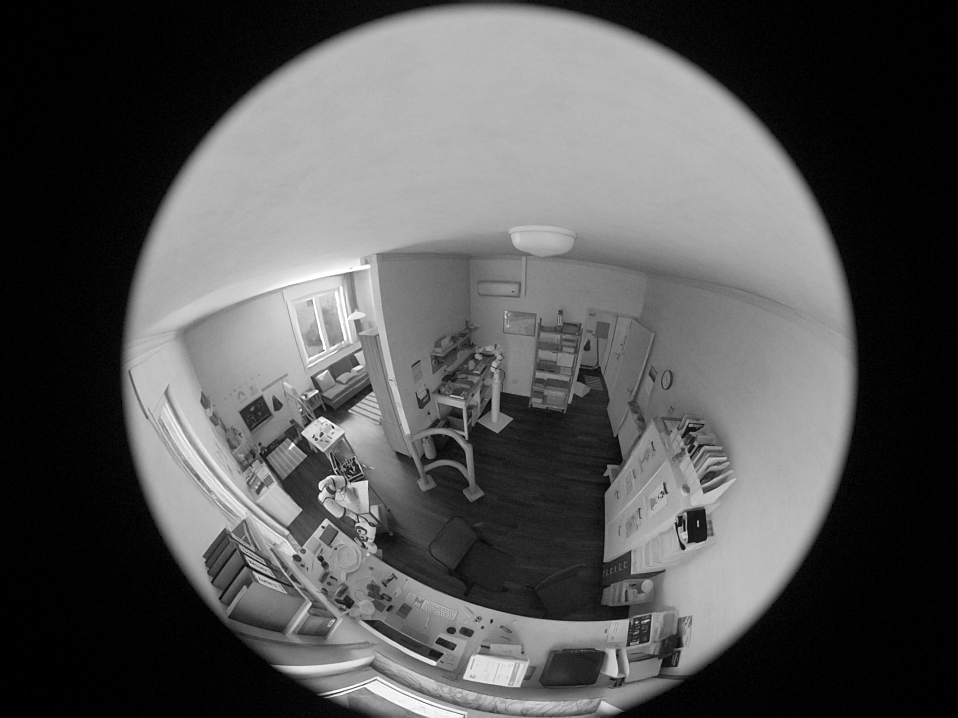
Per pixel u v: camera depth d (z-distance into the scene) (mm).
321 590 644
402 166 242
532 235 869
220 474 715
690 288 1586
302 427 2763
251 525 402
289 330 3157
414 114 108
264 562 243
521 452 3308
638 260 1438
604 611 961
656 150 113
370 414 4027
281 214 236
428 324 2907
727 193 97
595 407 4321
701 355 1423
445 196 446
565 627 654
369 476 2694
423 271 2529
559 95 76
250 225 187
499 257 3561
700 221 253
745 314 764
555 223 743
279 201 180
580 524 2090
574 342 3690
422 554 1762
